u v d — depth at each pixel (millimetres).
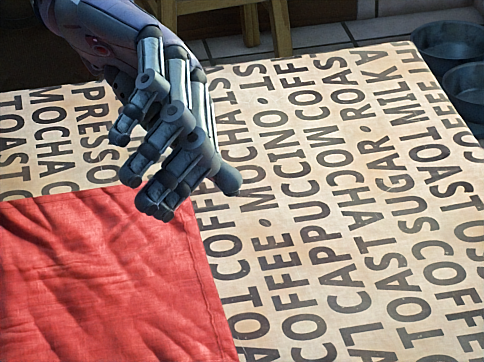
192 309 1001
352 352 954
